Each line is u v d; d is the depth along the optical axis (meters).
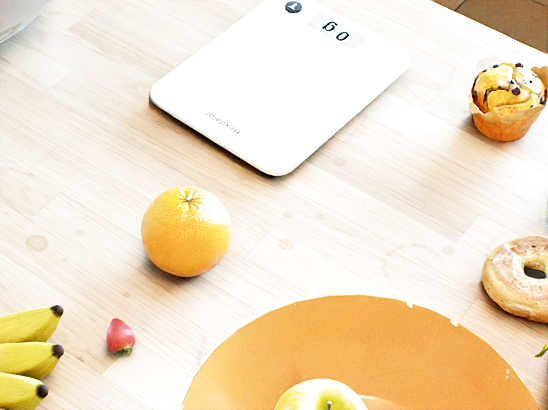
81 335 0.999
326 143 1.155
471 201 1.114
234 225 1.083
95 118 1.164
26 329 0.943
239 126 1.140
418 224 1.093
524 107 1.131
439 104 1.196
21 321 0.945
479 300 1.039
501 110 1.136
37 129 1.152
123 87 1.194
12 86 1.189
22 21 1.162
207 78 1.181
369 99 1.172
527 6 2.733
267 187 1.115
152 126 1.161
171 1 1.284
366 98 1.172
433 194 1.117
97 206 1.091
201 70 1.189
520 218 1.102
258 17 1.244
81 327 1.004
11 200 1.092
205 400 0.903
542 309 1.004
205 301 1.027
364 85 1.184
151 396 0.963
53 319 0.945
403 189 1.120
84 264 1.047
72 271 1.042
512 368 0.919
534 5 2.736
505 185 1.128
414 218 1.097
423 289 1.044
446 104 1.197
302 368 0.954
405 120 1.180
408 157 1.147
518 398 0.910
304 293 1.036
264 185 1.116
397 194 1.116
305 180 1.122
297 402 0.872
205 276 1.044
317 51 1.214
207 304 1.025
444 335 0.948
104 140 1.146
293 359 0.953
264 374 0.942
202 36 1.249
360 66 1.202
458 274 1.057
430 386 0.949
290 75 1.189
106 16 1.263
